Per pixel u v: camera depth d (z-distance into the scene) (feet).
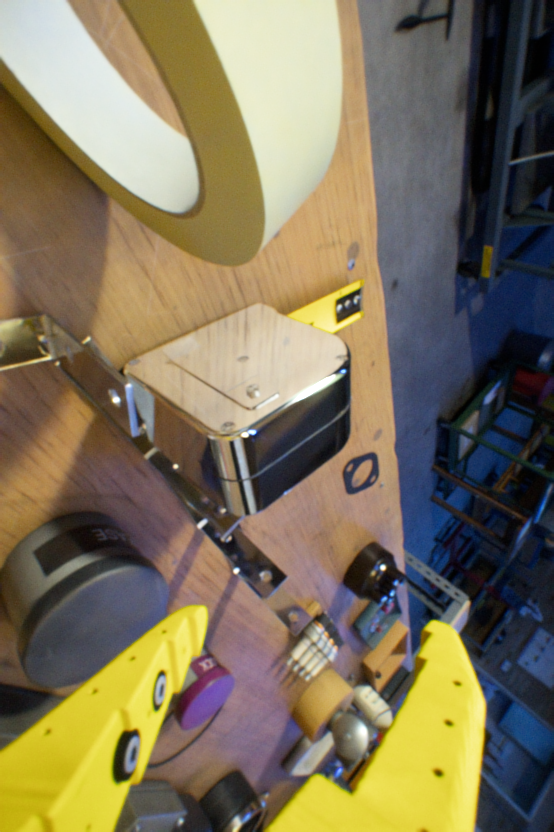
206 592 1.096
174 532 0.909
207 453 0.527
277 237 0.746
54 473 0.658
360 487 1.438
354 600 1.963
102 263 0.569
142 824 1.176
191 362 0.620
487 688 23.742
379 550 1.722
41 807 0.193
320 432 0.593
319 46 0.235
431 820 0.186
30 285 0.523
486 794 15.695
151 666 0.290
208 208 0.343
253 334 0.677
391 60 4.437
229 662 1.371
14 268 0.503
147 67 0.504
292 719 2.125
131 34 0.480
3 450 0.589
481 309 8.818
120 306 0.612
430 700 0.252
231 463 0.513
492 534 11.142
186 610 0.360
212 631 1.207
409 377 7.960
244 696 1.587
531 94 5.284
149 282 0.625
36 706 0.796
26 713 0.759
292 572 1.385
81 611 0.606
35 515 0.667
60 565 0.621
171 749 1.369
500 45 5.491
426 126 5.245
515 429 15.709
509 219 6.392
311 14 0.221
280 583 0.820
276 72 0.224
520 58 4.804
